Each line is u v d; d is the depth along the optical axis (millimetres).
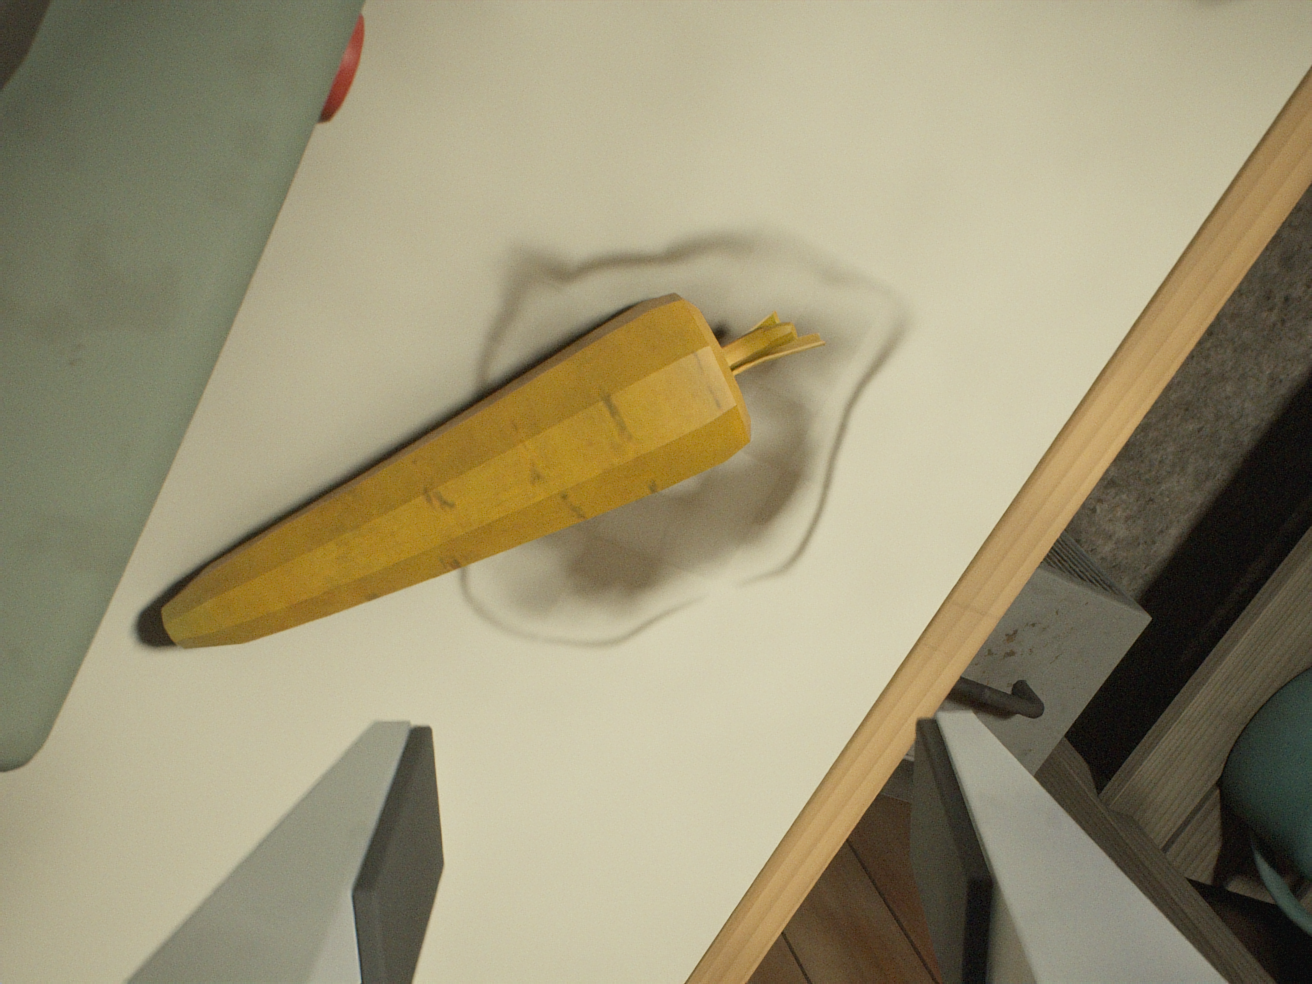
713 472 353
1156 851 1420
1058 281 357
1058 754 1499
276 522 325
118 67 200
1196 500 1581
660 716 389
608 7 291
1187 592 1652
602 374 305
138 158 206
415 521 310
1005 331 359
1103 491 1533
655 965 440
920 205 334
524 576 352
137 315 217
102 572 237
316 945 120
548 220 309
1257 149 357
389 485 311
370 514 310
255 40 203
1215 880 1564
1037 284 355
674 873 422
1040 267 353
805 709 404
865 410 358
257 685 346
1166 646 1688
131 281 214
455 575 346
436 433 316
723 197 318
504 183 302
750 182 319
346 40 209
